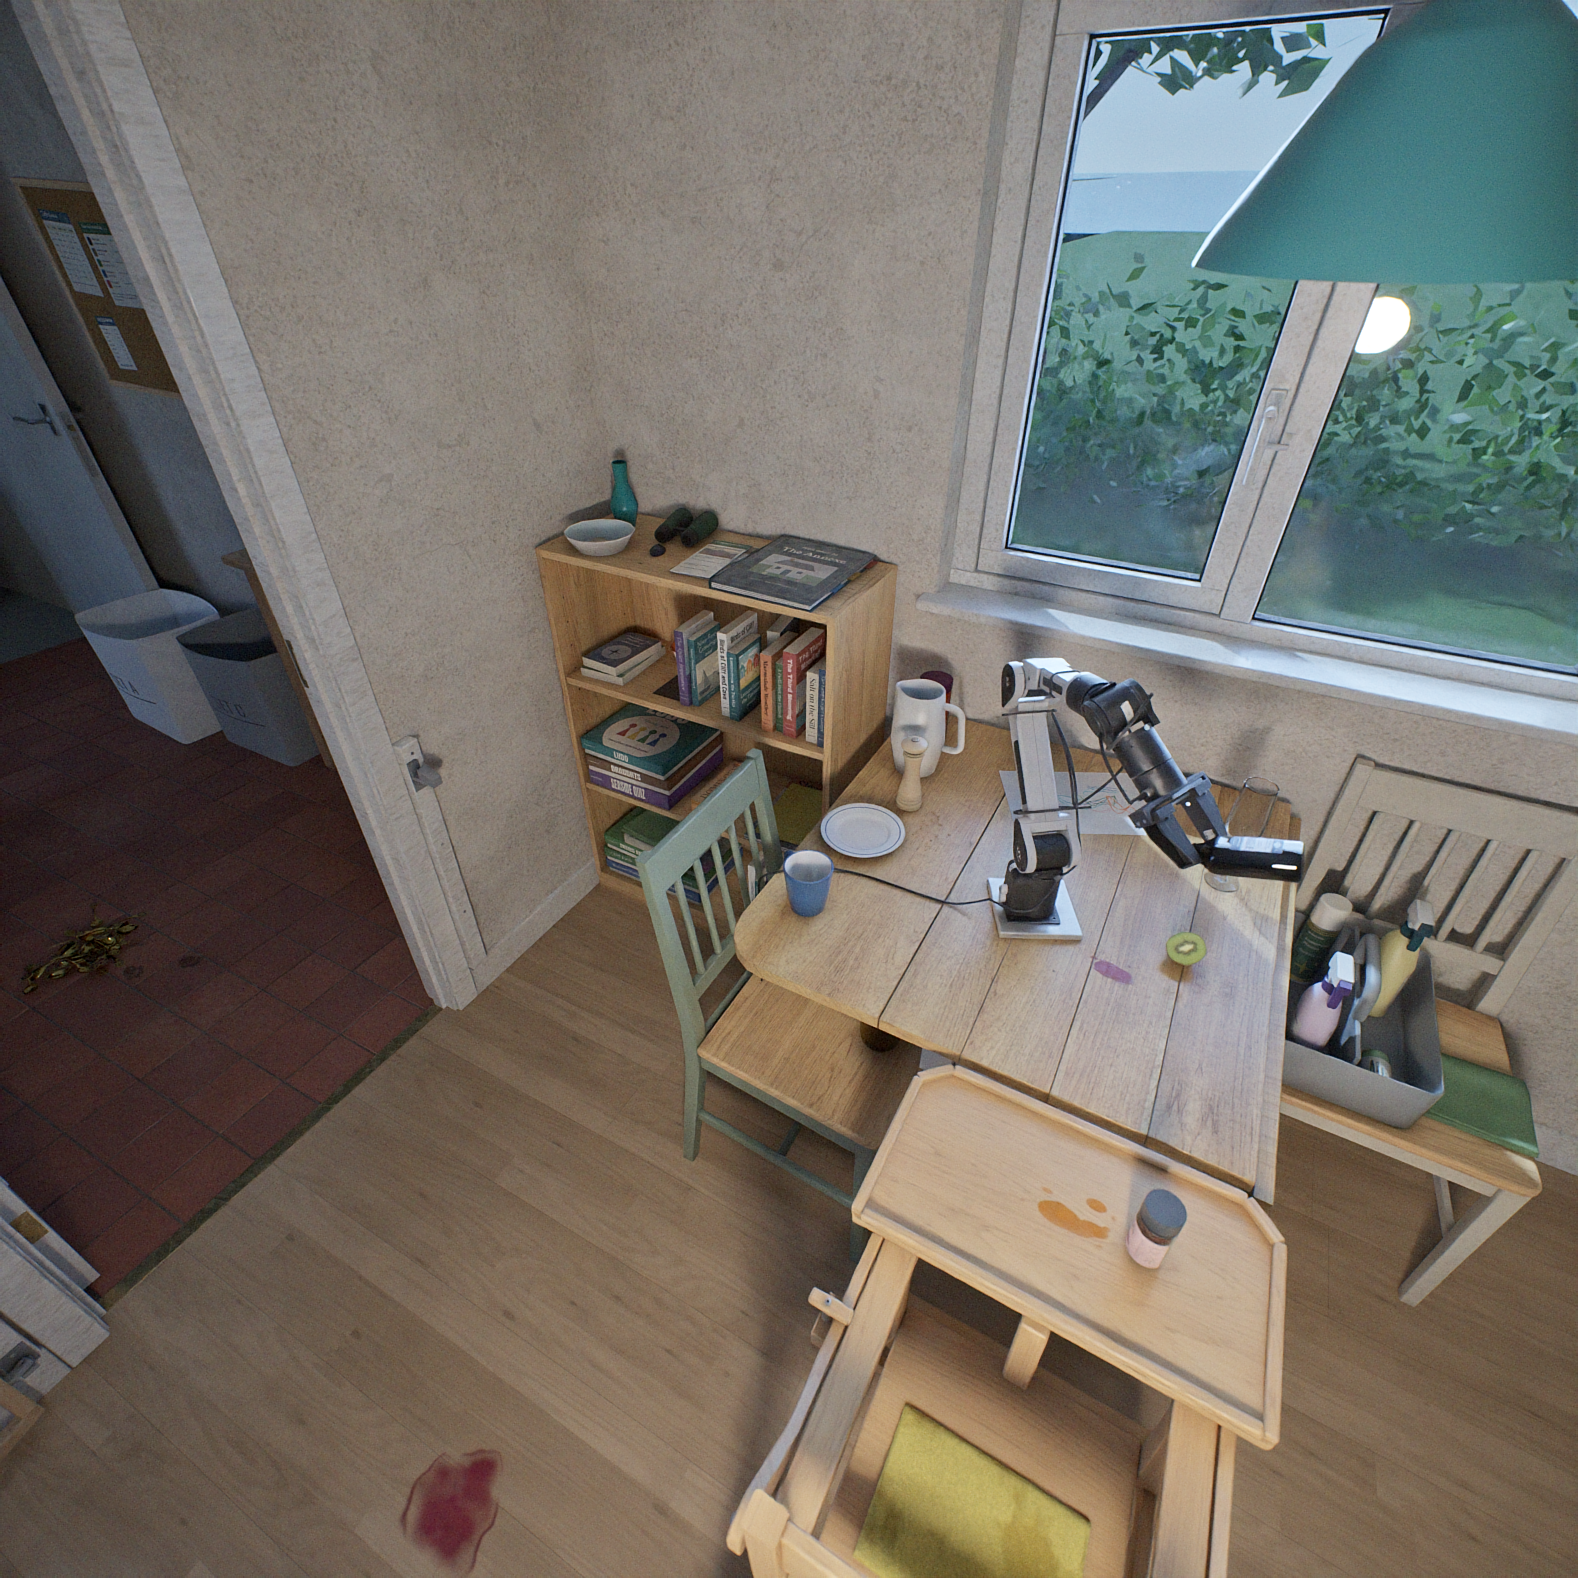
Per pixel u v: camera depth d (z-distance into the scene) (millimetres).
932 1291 1647
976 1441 999
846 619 1679
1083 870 1534
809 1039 1581
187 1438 1469
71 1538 1373
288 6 1256
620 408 2007
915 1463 978
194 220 1210
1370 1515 1396
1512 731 1439
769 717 1886
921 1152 1091
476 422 1726
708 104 1571
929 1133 1112
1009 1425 1012
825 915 1436
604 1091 1996
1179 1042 1231
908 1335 1085
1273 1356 902
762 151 1567
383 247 1465
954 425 1654
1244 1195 1039
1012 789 1736
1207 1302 953
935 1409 1023
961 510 1823
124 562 3247
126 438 3097
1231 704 1682
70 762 3097
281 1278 1669
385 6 1370
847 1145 1473
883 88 1428
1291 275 714
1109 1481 972
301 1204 1784
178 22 1154
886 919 1429
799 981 1318
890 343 1632
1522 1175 1388
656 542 1961
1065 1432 1007
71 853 2690
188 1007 2200
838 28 1417
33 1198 1804
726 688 1919
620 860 2450
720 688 1928
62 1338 1518
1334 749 1636
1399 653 1574
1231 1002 1291
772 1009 1637
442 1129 1919
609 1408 1494
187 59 1171
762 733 1906
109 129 1124
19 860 2663
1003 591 1874
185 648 2910
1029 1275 972
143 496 3256
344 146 1369
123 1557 1353
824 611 1654
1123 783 1755
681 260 1747
